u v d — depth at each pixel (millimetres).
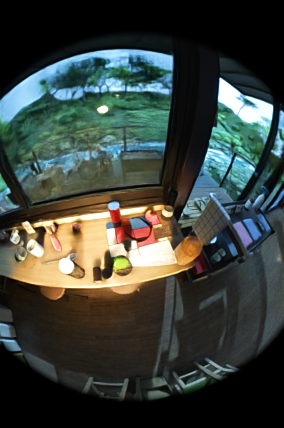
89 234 606
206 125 331
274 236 1310
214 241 779
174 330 713
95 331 692
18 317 467
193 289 997
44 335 472
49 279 417
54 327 606
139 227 643
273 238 1282
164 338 659
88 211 635
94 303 902
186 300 925
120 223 621
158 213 713
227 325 598
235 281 964
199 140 393
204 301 886
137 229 634
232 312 698
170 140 426
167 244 577
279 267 819
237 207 590
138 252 549
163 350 554
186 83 198
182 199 692
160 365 403
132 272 486
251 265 1051
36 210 544
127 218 682
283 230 1379
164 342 625
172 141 422
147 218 640
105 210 644
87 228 631
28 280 380
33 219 580
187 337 630
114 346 593
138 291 919
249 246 445
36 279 399
